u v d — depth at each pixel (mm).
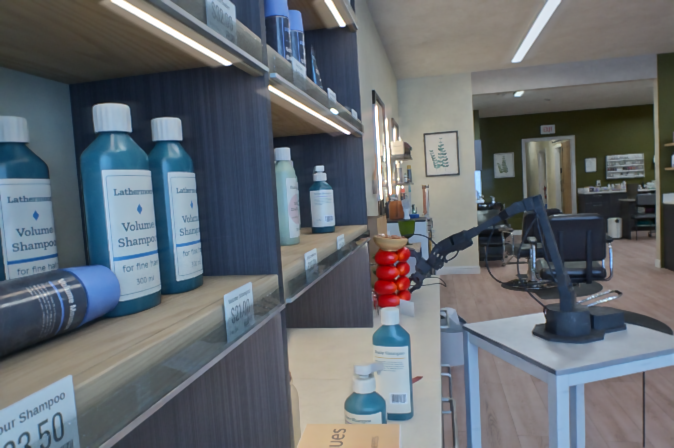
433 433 788
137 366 326
